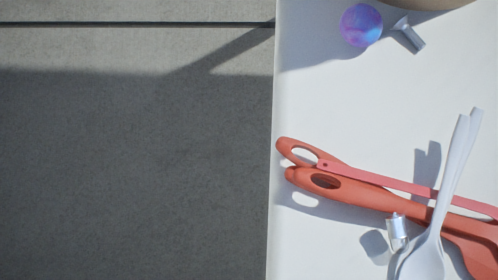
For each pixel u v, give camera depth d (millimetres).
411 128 1041
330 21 1069
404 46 1063
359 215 1019
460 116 992
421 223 1003
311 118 1043
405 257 999
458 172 993
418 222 1003
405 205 997
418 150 1035
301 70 1056
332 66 1057
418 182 1027
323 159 1007
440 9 1070
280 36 1069
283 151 1015
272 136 1051
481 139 1039
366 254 1009
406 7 1069
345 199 995
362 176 1002
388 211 996
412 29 1055
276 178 1031
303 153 1034
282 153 1016
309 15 1070
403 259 998
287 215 1019
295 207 1021
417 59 1059
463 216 1013
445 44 1063
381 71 1056
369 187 1000
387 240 1013
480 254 998
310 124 1042
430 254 988
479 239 1001
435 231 983
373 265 1007
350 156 1034
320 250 1010
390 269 1006
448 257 1009
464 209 1021
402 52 1061
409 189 1000
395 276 995
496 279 993
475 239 1001
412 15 1071
